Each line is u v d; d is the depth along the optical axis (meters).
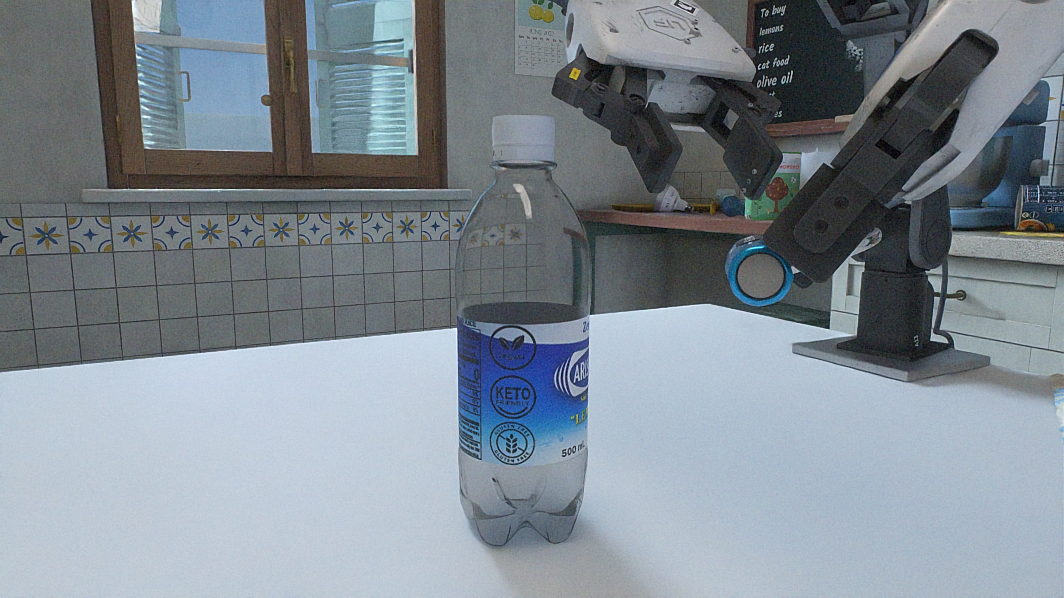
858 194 0.284
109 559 0.360
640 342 0.861
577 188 2.681
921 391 0.660
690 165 2.760
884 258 0.750
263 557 0.362
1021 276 1.289
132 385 0.669
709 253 2.702
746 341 0.869
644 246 2.867
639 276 2.877
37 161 1.887
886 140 0.269
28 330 1.926
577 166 2.667
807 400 0.631
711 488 0.447
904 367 0.704
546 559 0.361
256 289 2.186
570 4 0.459
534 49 2.512
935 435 0.543
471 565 0.355
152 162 2.030
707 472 0.472
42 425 0.558
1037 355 1.275
